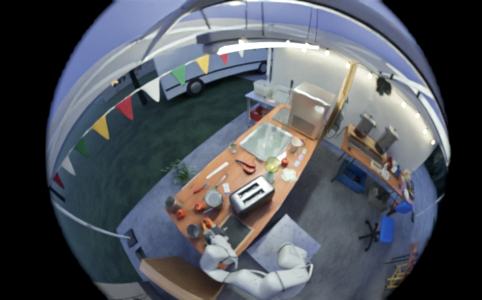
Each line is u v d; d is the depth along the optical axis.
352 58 0.980
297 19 0.903
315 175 1.950
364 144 1.364
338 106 1.038
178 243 1.313
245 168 0.942
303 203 1.679
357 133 1.288
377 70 0.767
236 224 0.736
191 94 3.546
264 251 0.762
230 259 0.390
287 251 0.496
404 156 0.971
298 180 1.915
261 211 0.793
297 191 1.803
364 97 1.226
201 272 1.020
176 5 0.299
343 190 1.728
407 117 0.691
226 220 0.750
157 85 0.888
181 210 0.737
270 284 0.233
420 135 0.516
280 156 1.063
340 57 1.108
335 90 1.541
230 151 1.107
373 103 1.151
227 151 1.108
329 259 1.079
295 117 1.132
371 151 1.280
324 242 1.268
